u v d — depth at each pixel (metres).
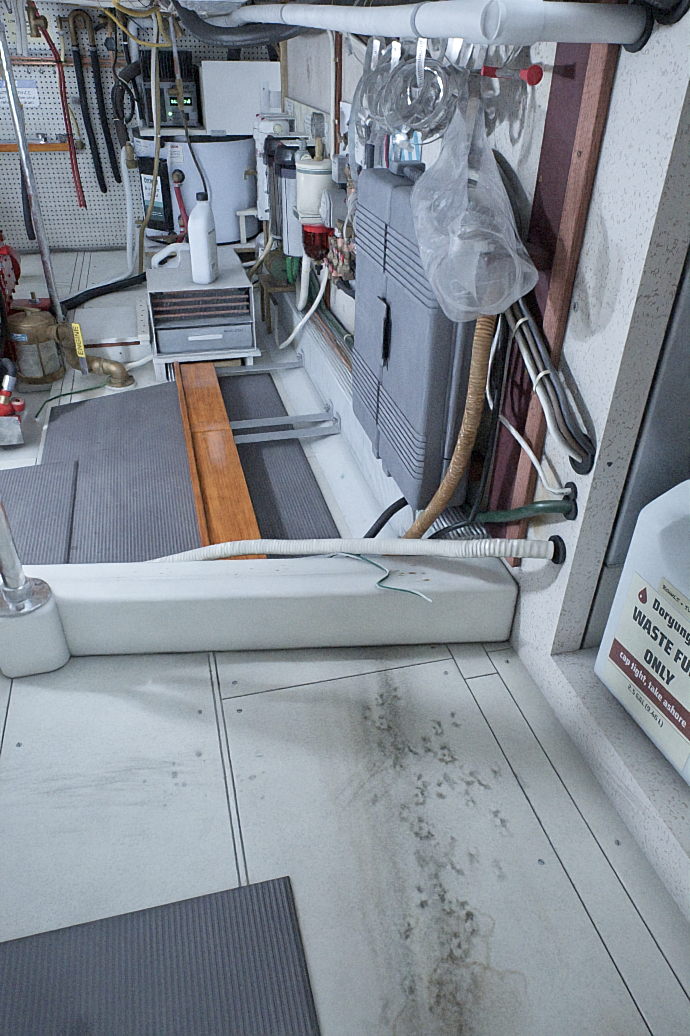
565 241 0.902
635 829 0.942
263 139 2.335
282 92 2.448
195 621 1.169
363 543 1.219
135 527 1.513
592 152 0.836
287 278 2.496
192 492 1.632
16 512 1.546
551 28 0.714
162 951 0.816
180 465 1.732
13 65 2.964
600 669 1.042
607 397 0.884
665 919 0.860
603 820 0.968
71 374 2.185
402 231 1.112
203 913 0.852
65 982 0.788
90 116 3.116
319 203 1.810
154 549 1.450
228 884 0.885
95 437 1.844
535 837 0.945
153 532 1.499
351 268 1.736
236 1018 0.762
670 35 0.708
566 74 0.863
